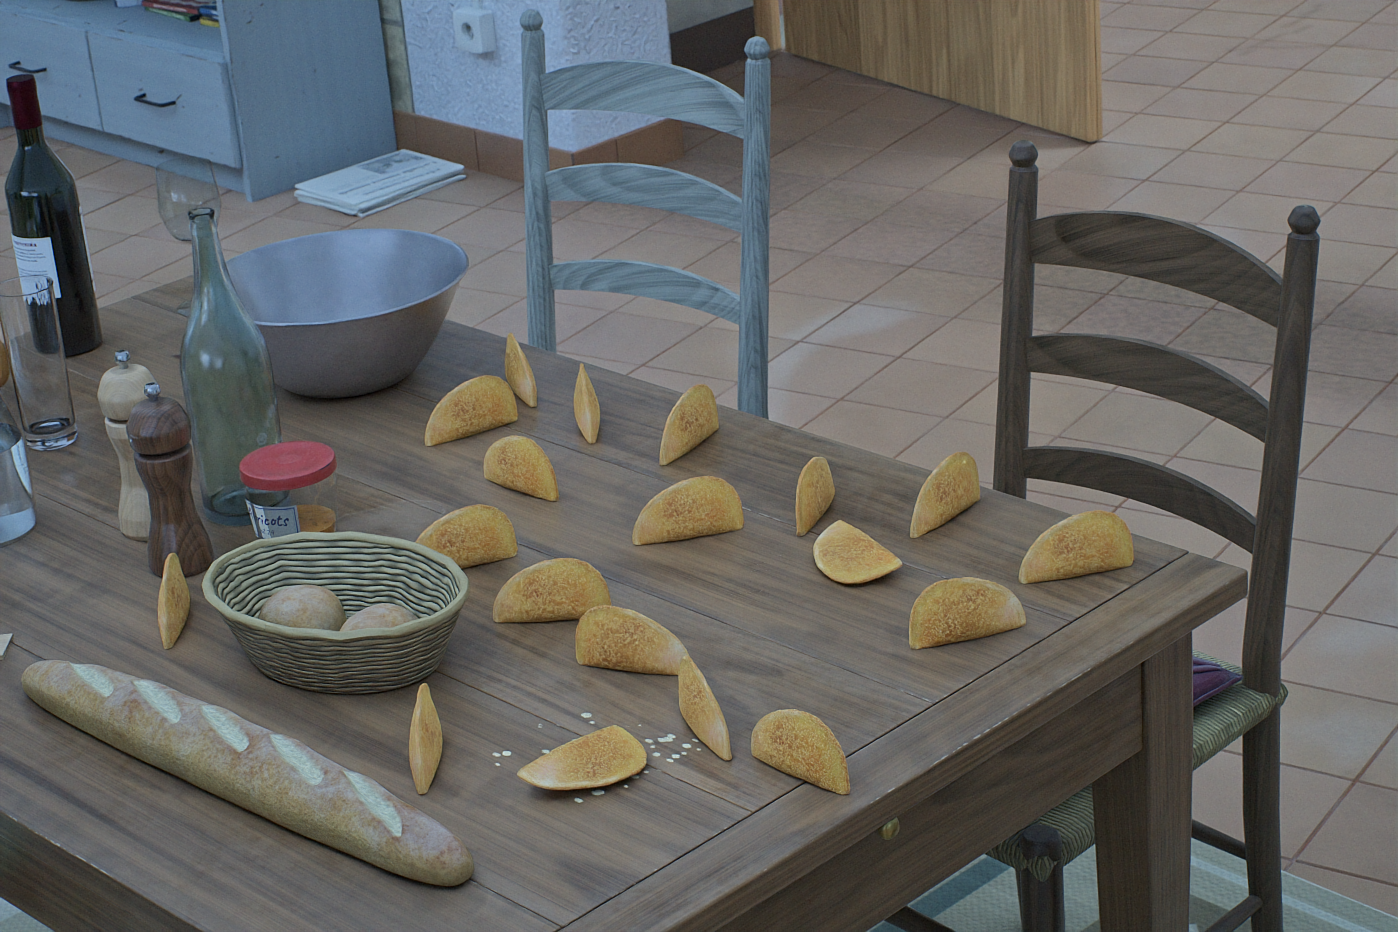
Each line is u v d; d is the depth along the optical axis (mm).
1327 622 3800
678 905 1919
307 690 2251
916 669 2201
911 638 2228
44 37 6219
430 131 6024
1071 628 2244
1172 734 2352
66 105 6251
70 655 2342
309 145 5949
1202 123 5856
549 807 2053
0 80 6424
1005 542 2396
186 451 2434
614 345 4959
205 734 2100
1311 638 3762
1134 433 4428
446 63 5919
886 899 2128
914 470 2548
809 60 6532
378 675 2219
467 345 2928
